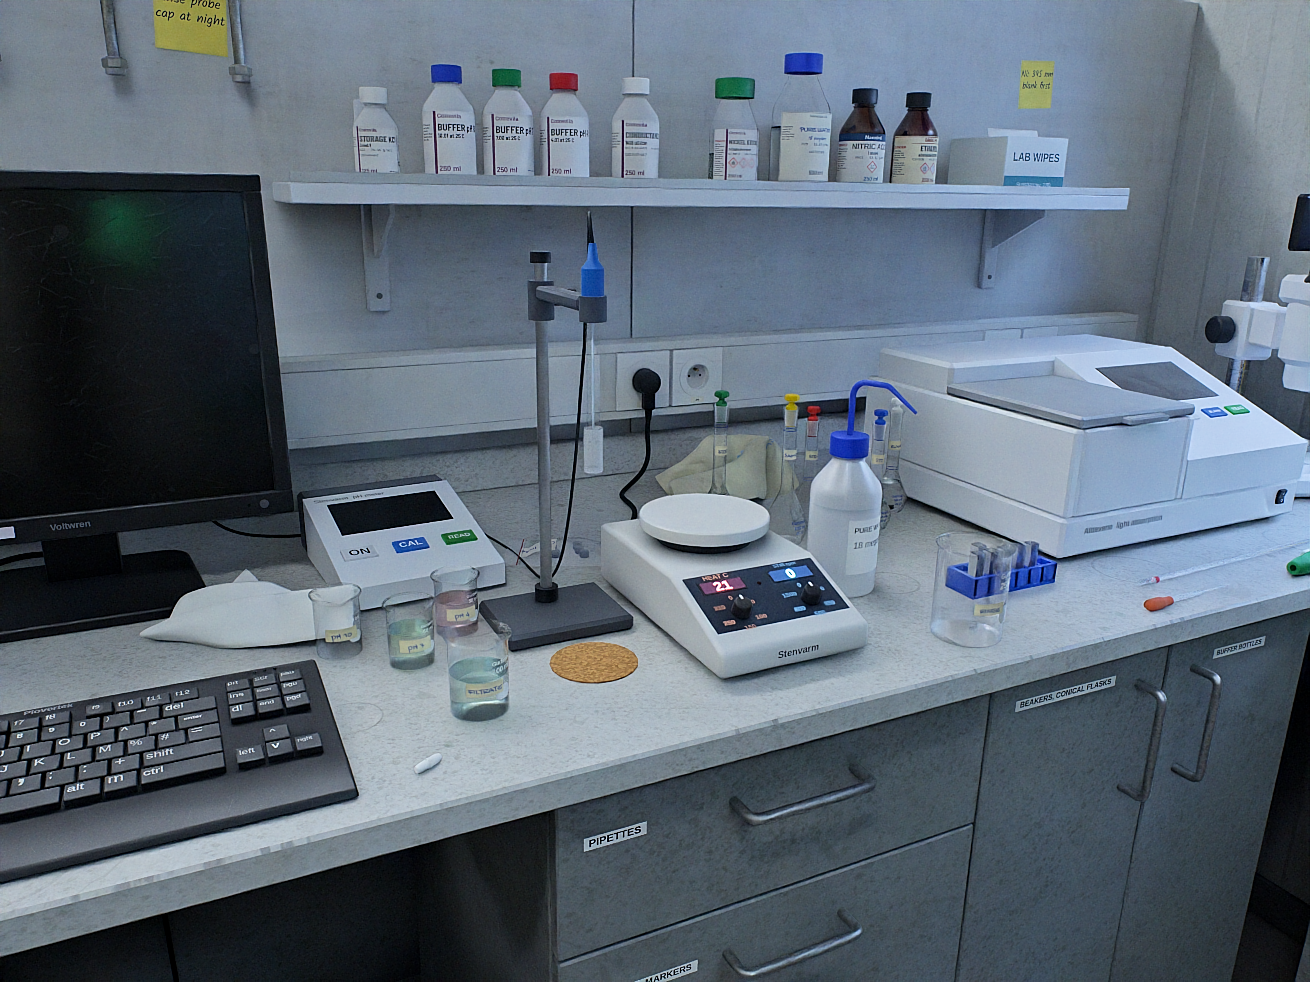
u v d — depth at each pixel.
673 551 1.000
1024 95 1.702
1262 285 1.594
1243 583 1.135
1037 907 1.114
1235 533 1.305
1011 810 1.046
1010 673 0.940
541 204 1.201
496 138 1.220
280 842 0.663
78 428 0.978
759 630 0.897
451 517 1.145
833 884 0.954
